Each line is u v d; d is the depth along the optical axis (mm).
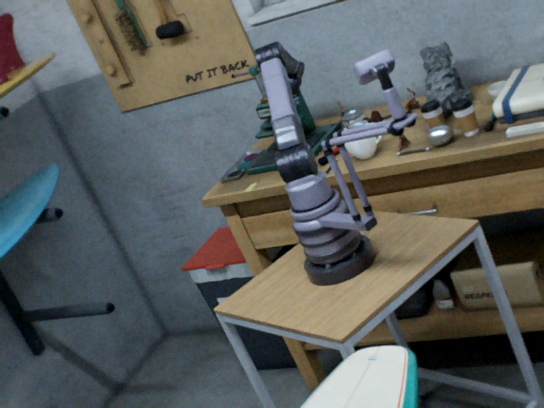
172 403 4281
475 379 3578
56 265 4382
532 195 3066
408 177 3238
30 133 4366
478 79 3516
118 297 4666
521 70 3211
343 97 3790
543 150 2984
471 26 3425
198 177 4296
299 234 2881
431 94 3350
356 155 3287
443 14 3446
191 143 4217
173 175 4351
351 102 3786
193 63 3988
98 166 4515
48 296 4318
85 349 4448
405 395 2132
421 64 3581
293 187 2839
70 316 3967
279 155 2831
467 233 2863
